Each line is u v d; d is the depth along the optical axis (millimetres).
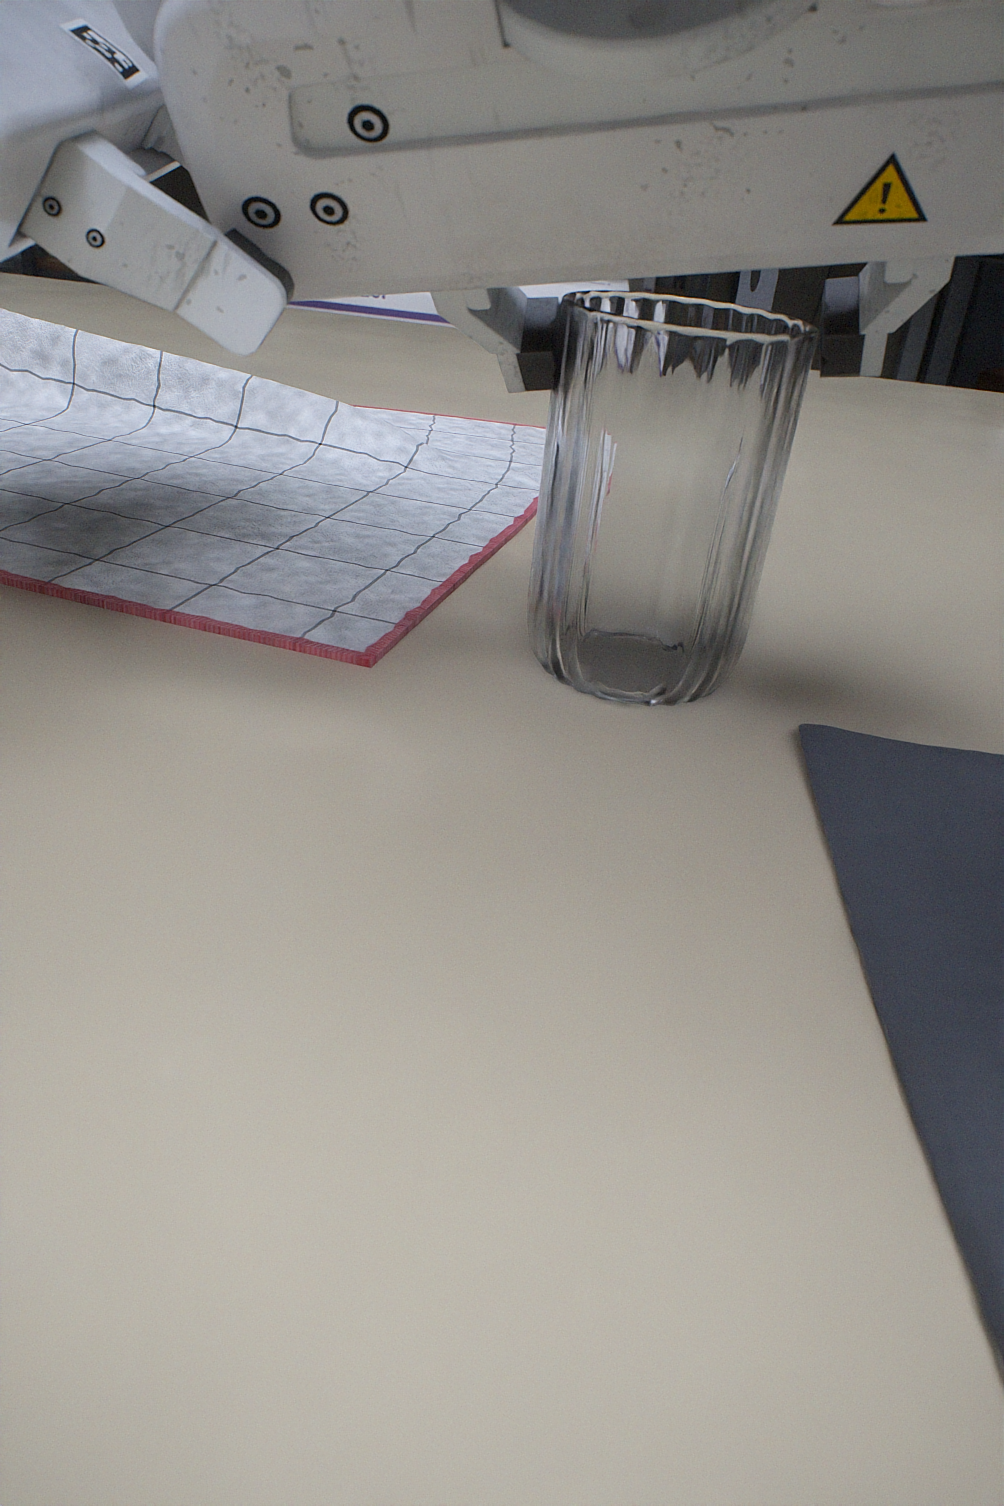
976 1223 159
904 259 230
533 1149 169
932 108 197
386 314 1304
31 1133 162
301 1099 173
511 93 205
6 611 323
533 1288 148
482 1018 193
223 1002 190
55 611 326
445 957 206
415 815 248
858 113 199
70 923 204
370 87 207
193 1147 163
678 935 219
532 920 219
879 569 441
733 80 198
